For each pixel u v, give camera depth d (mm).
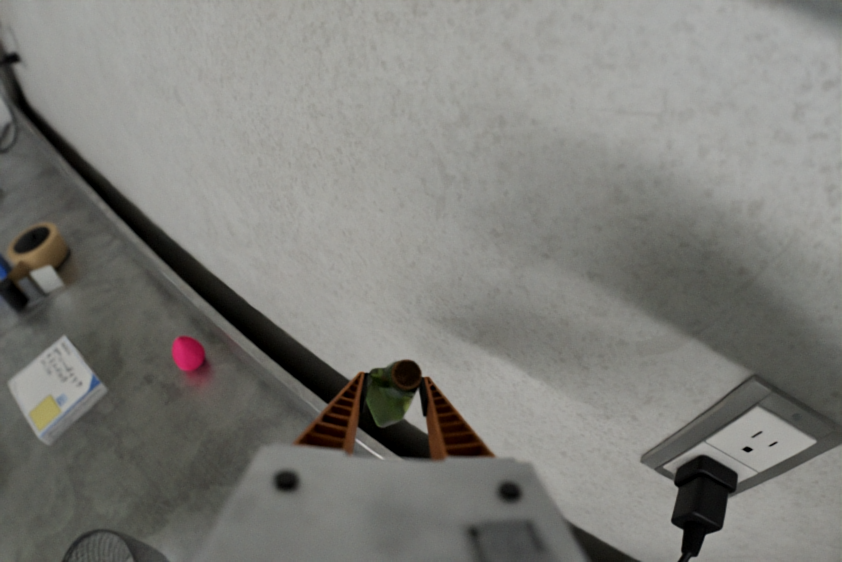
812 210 114
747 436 180
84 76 467
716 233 144
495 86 164
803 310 135
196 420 440
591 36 129
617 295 193
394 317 328
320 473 94
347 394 185
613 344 212
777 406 161
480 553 72
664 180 146
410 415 437
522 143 175
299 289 406
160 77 327
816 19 82
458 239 235
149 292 563
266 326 554
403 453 541
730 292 154
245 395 475
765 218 128
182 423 434
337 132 238
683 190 143
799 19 85
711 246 149
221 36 242
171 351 500
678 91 123
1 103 887
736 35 100
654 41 117
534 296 227
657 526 296
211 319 479
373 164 237
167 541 339
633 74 129
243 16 219
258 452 99
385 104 204
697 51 111
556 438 301
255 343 652
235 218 401
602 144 153
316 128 246
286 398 474
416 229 250
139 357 484
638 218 163
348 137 235
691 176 138
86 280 559
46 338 472
